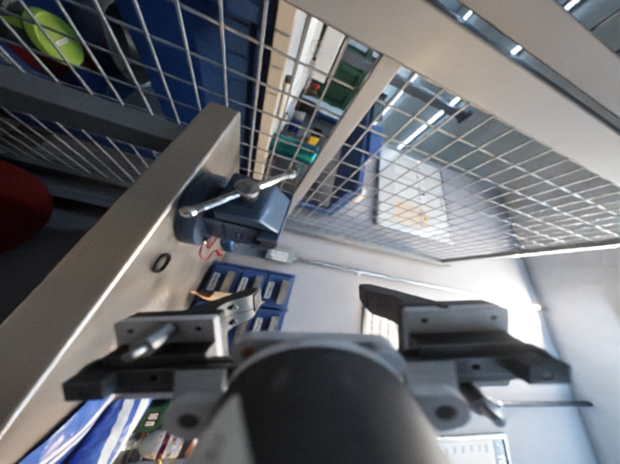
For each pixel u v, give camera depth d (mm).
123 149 737
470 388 71
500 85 227
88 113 240
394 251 985
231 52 403
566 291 1233
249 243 325
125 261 161
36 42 399
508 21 188
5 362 120
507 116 260
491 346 70
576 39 192
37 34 390
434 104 2463
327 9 188
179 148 221
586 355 1082
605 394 990
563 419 980
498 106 250
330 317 796
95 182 685
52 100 231
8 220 431
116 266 158
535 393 989
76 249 153
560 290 1258
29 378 120
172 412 52
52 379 130
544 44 199
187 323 78
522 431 875
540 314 1270
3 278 535
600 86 225
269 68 362
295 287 799
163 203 190
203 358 71
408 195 1288
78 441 186
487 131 2195
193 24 368
